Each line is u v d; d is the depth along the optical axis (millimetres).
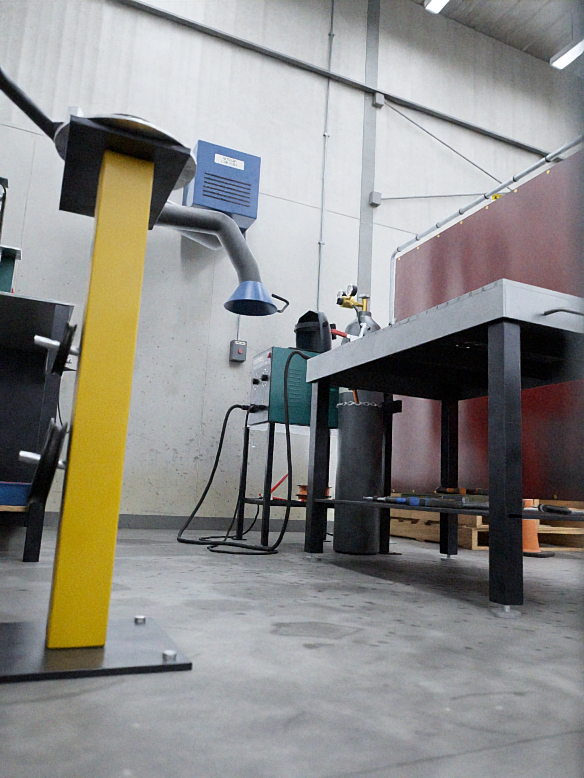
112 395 1023
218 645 1057
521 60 5726
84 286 3758
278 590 1674
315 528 2466
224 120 4321
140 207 1088
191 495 3856
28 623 1091
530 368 2371
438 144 5144
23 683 808
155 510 3750
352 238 4641
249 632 1165
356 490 2835
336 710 771
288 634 1166
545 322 1604
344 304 3035
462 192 5183
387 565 2427
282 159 4476
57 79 3864
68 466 981
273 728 701
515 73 5666
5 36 3771
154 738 656
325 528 3477
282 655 1015
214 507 3907
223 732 682
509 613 1450
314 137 4628
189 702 771
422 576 2144
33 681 817
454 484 2785
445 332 1758
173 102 4182
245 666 940
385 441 3027
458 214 3285
